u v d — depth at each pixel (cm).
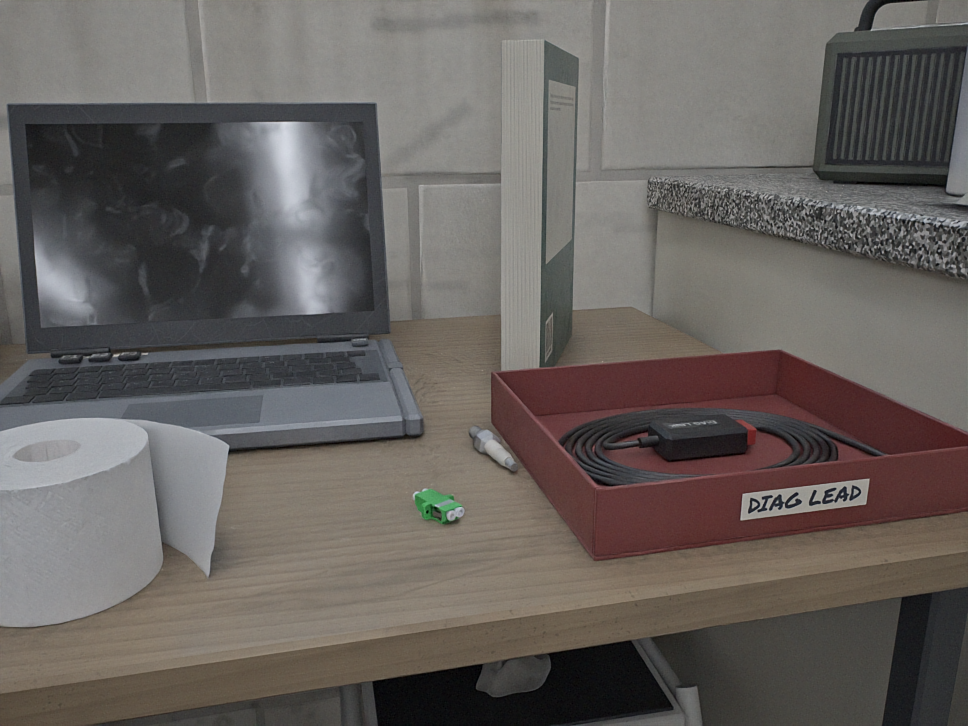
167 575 43.2
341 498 51.9
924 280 60.8
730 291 87.1
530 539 46.7
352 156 81.1
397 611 39.9
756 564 43.9
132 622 39.2
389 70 92.0
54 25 83.3
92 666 36.0
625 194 102.5
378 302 82.1
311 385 67.8
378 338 90.1
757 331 82.7
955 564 45.7
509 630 39.9
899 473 47.5
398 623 38.9
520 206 67.2
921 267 59.0
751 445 59.1
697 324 94.6
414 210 97.0
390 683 83.1
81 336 76.8
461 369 78.6
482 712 78.9
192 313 78.6
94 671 35.8
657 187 98.2
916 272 61.5
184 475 44.8
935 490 48.5
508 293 69.5
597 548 44.0
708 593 42.2
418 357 82.7
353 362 73.8
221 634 38.2
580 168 100.3
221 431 58.3
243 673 37.2
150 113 77.3
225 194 78.9
